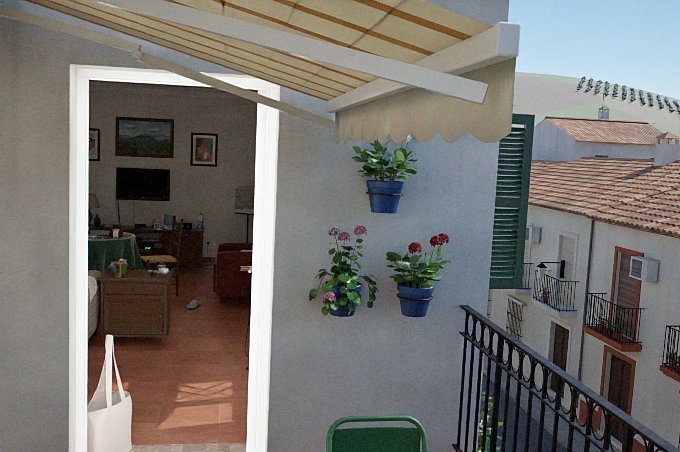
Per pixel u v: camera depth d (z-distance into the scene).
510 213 4.682
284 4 1.501
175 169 10.381
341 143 3.368
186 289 8.564
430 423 3.614
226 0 1.646
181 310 7.486
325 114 3.339
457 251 3.526
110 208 10.301
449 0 3.368
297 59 2.223
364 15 1.377
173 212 10.451
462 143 3.463
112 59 3.158
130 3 1.421
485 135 1.306
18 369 3.255
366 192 3.284
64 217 3.207
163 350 6.026
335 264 3.434
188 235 9.992
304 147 3.342
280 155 3.329
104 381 3.960
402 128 1.952
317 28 1.642
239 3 1.634
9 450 3.293
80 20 3.118
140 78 3.334
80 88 3.296
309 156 3.351
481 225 3.530
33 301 3.230
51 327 3.256
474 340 3.406
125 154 10.222
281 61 2.380
